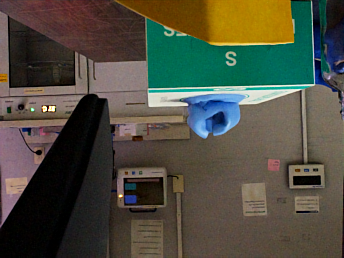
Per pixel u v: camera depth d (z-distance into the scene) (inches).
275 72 17.22
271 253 147.94
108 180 2.94
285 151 148.22
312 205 147.09
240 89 17.96
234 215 149.17
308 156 147.58
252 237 148.55
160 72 17.12
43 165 2.38
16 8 17.40
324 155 147.17
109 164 2.95
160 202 143.70
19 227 2.13
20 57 137.23
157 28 17.15
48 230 2.12
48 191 2.26
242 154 149.35
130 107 134.10
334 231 146.43
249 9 11.49
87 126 2.57
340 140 146.84
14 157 155.73
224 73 17.18
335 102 147.21
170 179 151.15
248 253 148.55
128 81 134.31
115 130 152.09
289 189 147.87
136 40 23.71
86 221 2.45
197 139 150.67
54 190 2.27
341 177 146.58
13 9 17.52
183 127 150.22
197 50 17.17
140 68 134.09
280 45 17.25
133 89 134.14
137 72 134.14
